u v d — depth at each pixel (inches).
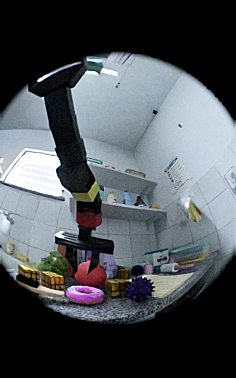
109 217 32.00
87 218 8.37
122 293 6.70
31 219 21.53
